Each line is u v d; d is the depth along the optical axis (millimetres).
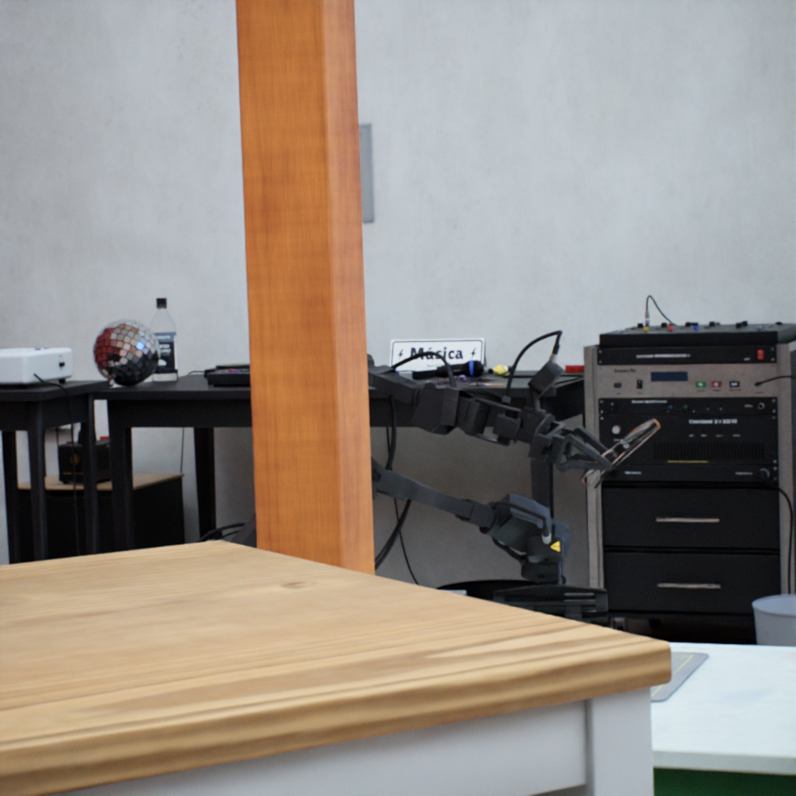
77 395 5781
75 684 1261
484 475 6440
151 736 1139
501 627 1398
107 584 1635
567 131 6256
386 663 1292
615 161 6213
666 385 5553
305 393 2206
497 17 6299
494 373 6193
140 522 6426
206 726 1156
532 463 5630
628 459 5606
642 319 6227
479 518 2765
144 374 6136
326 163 2177
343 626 1421
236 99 6615
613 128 6207
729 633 5996
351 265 2238
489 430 6422
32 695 1234
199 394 5911
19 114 6886
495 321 6385
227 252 6672
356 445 2249
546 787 1303
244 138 2205
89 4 6763
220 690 1230
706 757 2337
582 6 6207
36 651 1370
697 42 6099
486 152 6348
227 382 6020
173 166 6711
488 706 1256
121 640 1398
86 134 6808
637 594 5649
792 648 2884
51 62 6829
